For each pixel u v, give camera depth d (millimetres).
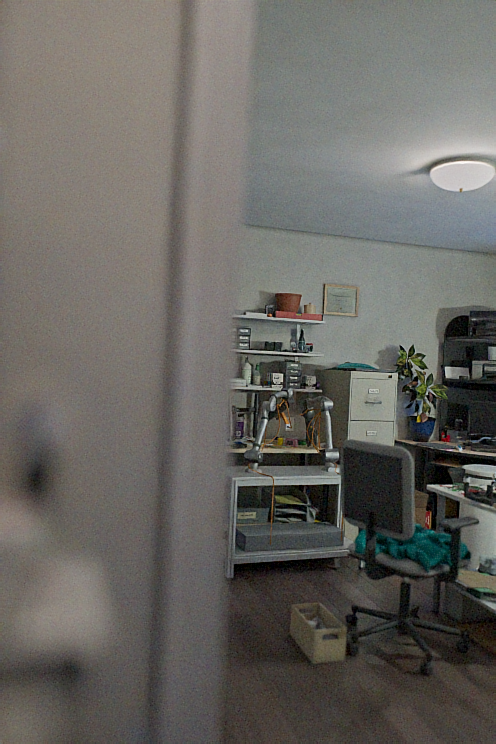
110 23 840
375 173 3426
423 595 3643
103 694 307
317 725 2260
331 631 2751
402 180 3526
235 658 2744
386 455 2704
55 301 829
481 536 4071
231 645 2870
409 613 3047
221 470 931
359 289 5132
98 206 842
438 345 5362
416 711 2388
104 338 849
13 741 236
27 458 534
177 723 881
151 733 881
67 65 826
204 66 866
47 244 824
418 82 2331
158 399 872
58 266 829
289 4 1871
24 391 821
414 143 2950
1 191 806
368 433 4422
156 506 875
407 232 4821
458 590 3169
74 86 829
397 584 3810
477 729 2286
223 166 882
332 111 2632
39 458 535
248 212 4443
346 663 2749
